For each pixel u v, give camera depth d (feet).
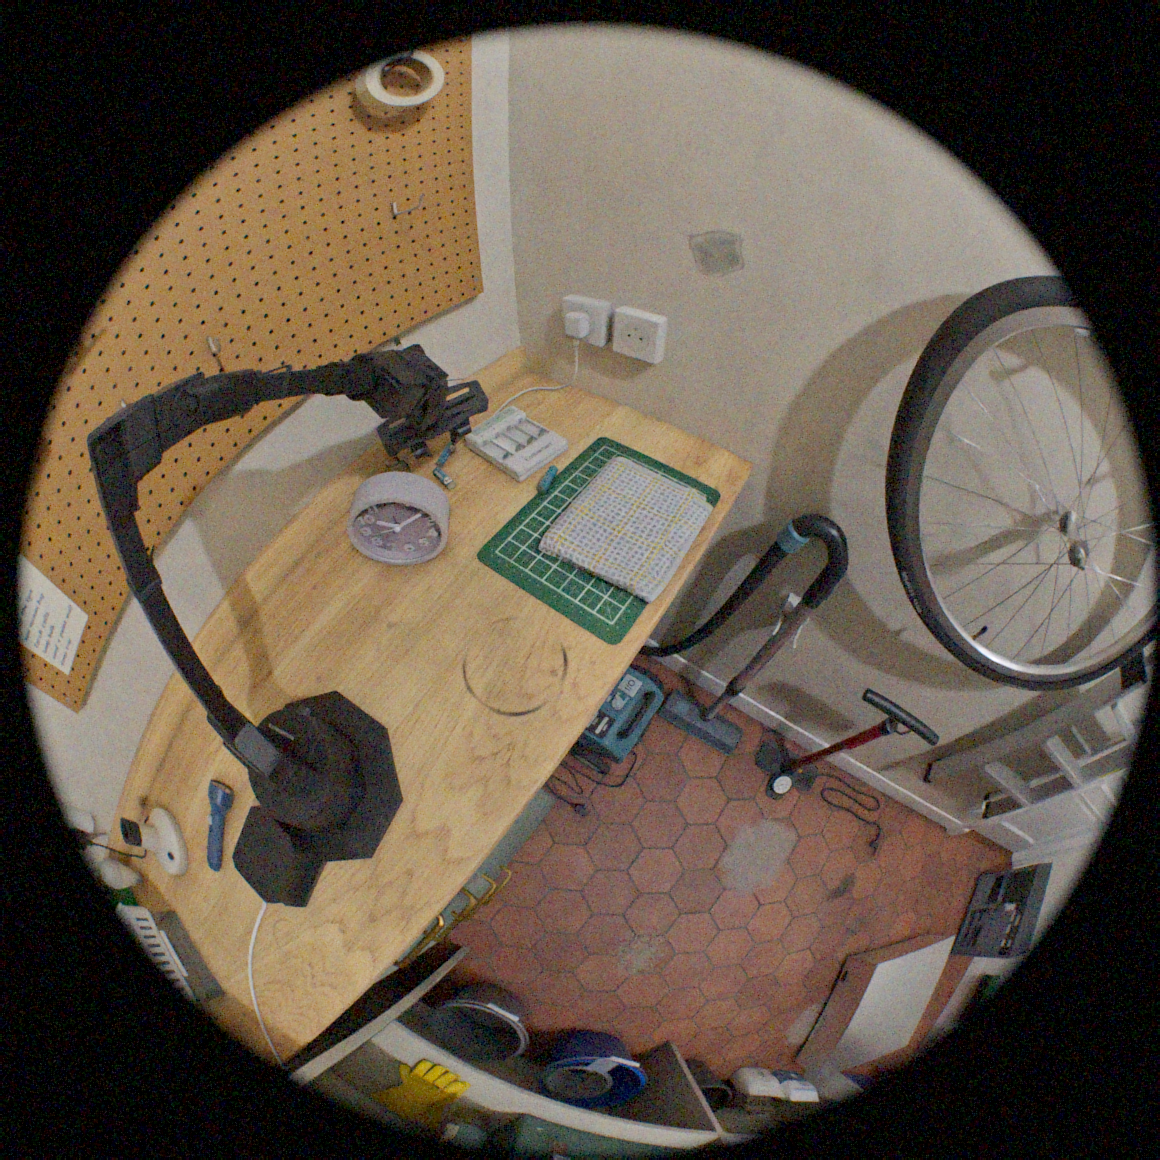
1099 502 0.572
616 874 3.499
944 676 2.139
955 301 0.747
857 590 2.265
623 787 3.976
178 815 0.997
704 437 2.211
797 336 1.429
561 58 0.460
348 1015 1.475
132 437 0.277
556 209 1.458
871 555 2.020
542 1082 1.484
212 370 0.841
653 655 4.455
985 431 1.049
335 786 1.059
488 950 2.983
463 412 1.682
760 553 2.608
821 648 2.870
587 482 1.995
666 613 3.881
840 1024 1.659
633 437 2.193
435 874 1.129
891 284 0.928
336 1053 0.524
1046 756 1.508
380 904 1.037
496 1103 0.745
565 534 1.742
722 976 2.774
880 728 2.437
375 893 1.058
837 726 3.466
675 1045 2.162
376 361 0.962
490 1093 0.813
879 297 1.018
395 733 1.383
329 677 1.476
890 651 2.391
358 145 0.566
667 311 1.713
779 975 2.671
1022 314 0.422
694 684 4.548
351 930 0.951
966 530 1.446
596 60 0.456
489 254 1.703
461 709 1.444
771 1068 1.674
